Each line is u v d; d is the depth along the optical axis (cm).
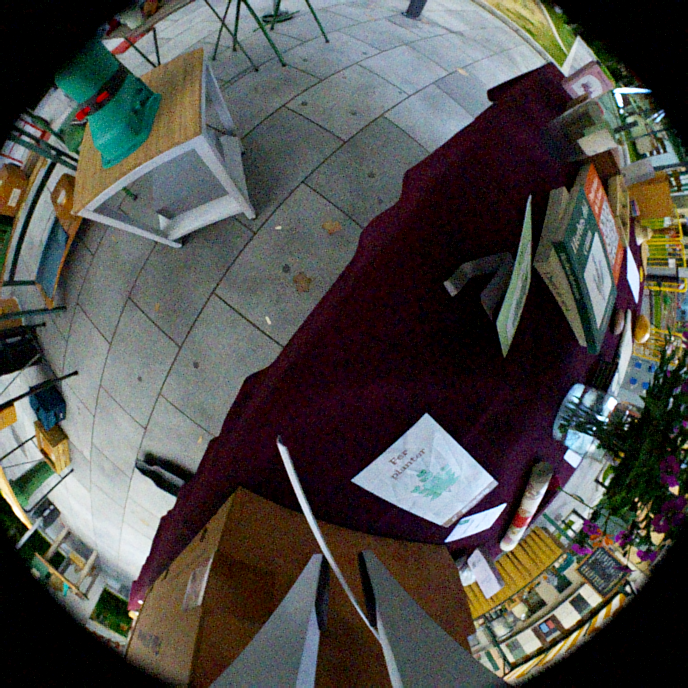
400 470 19.6
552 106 15.3
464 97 78.3
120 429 81.9
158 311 78.1
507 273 11.6
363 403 17.8
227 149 58.7
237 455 17.1
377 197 84.6
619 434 13.0
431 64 70.6
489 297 11.3
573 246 14.8
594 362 24.8
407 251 16.2
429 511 21.4
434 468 20.2
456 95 77.6
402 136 80.3
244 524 13.7
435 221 16.2
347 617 8.9
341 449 18.3
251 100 65.8
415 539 23.4
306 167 78.0
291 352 23.2
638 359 105.8
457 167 15.9
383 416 18.3
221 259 79.7
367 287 16.4
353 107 74.2
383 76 71.0
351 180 81.8
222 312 83.3
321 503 19.2
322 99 71.2
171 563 18.9
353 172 81.2
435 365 18.2
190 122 23.9
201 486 19.4
